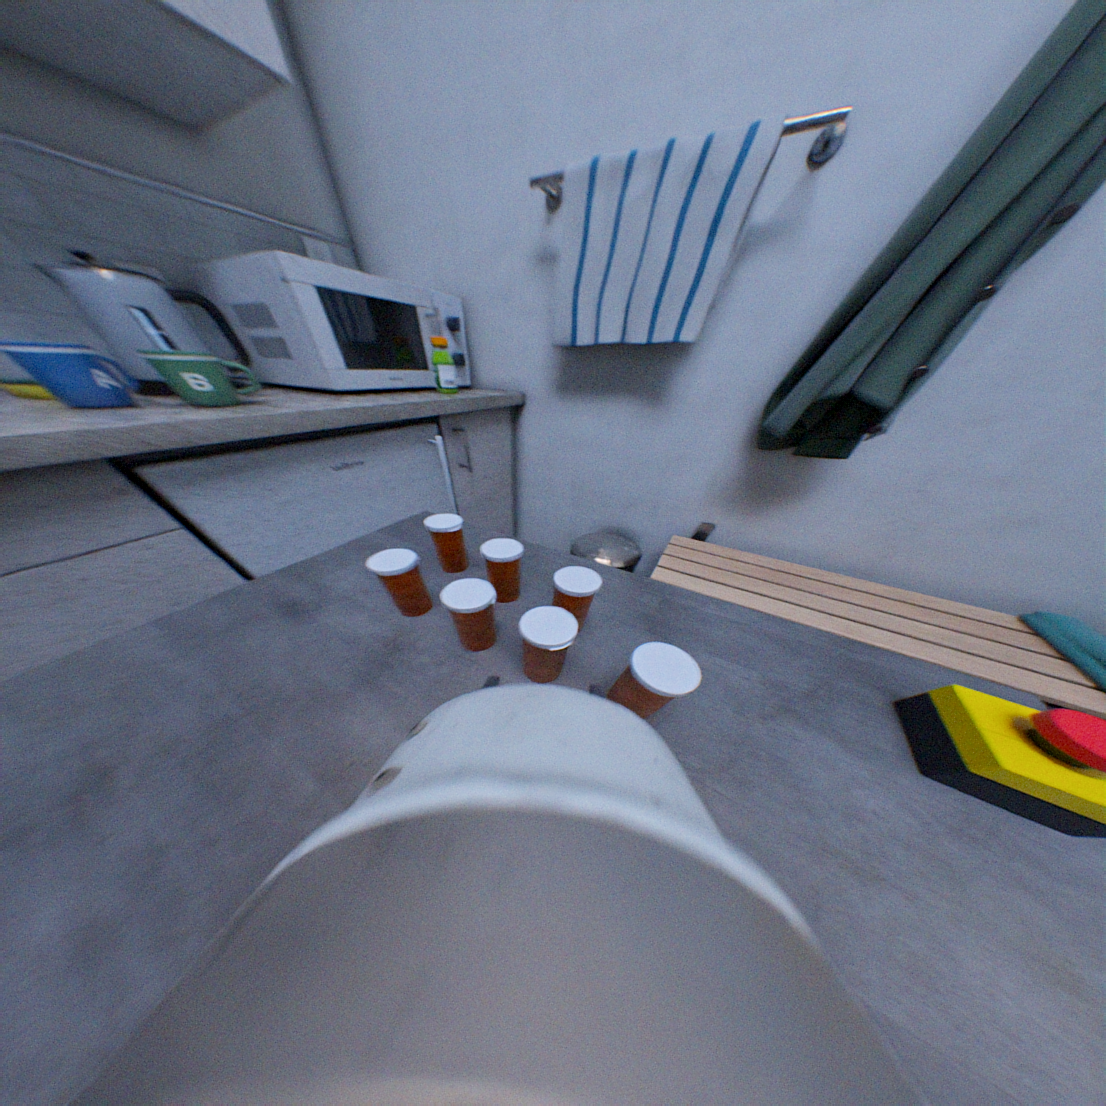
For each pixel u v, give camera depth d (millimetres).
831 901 150
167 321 520
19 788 177
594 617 314
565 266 621
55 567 373
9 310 533
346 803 176
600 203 544
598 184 528
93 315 483
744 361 651
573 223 574
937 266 384
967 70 375
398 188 734
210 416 406
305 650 266
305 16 612
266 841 161
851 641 299
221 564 514
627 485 985
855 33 391
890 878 158
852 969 133
